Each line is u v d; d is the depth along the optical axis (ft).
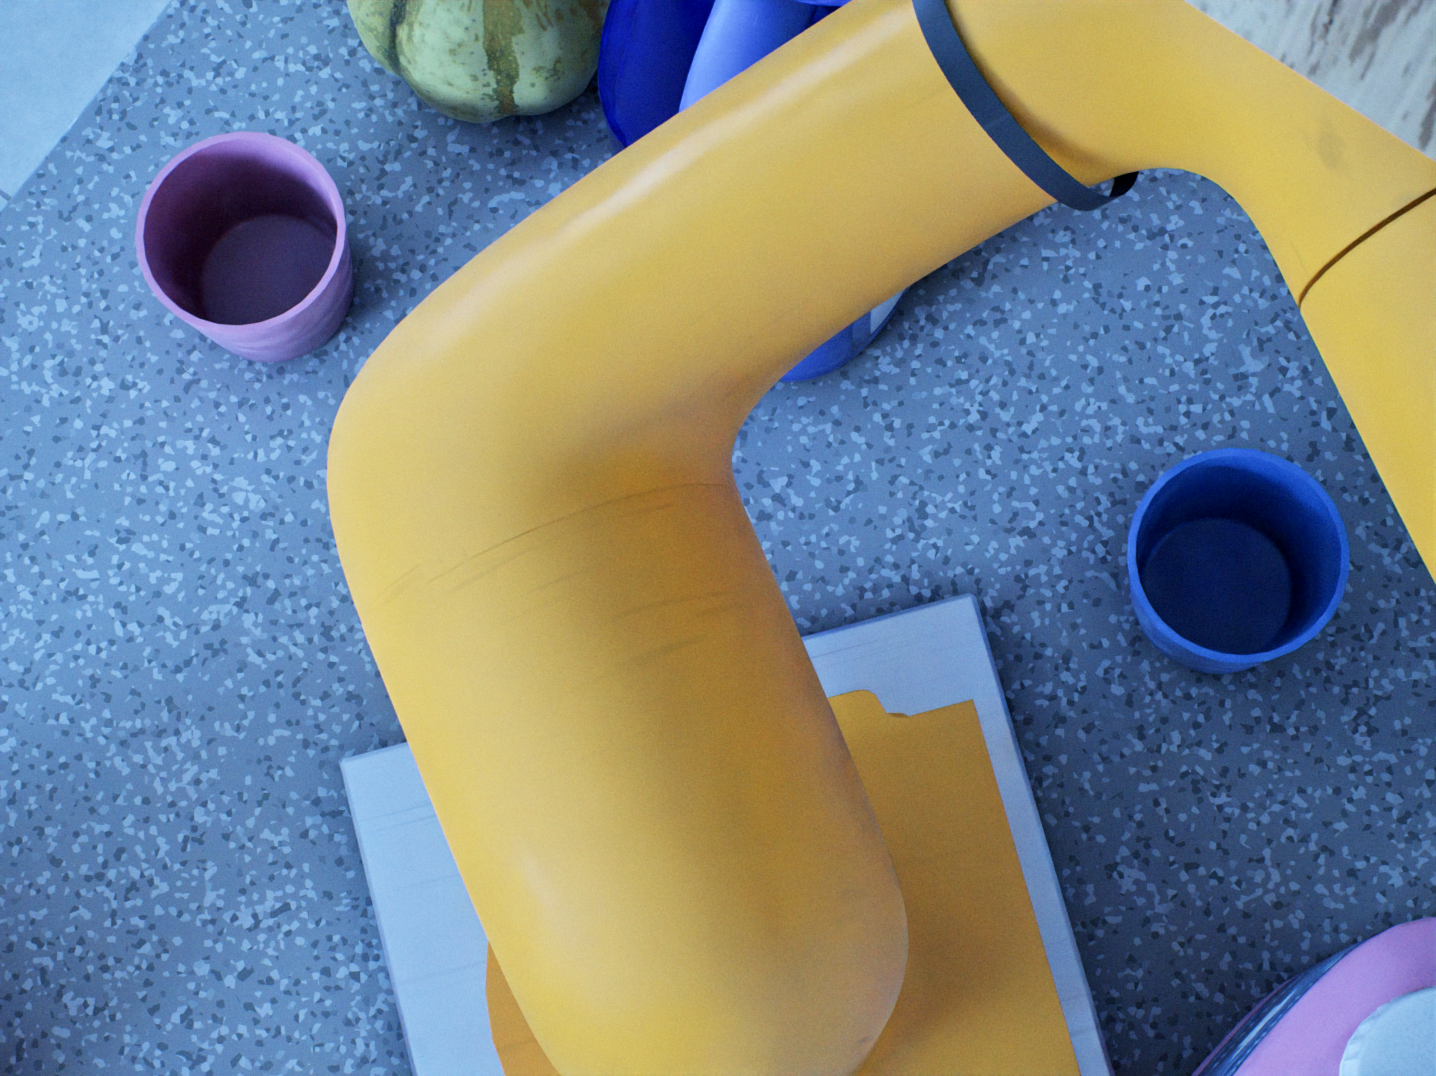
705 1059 1.759
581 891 1.767
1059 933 2.655
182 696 2.796
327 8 2.945
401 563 1.837
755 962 1.747
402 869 2.696
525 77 2.736
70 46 6.170
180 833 2.767
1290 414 2.805
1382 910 2.697
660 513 1.827
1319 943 2.693
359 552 1.871
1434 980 2.108
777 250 1.744
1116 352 2.827
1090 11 1.614
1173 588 2.763
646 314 1.773
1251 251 2.843
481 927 2.681
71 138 2.927
